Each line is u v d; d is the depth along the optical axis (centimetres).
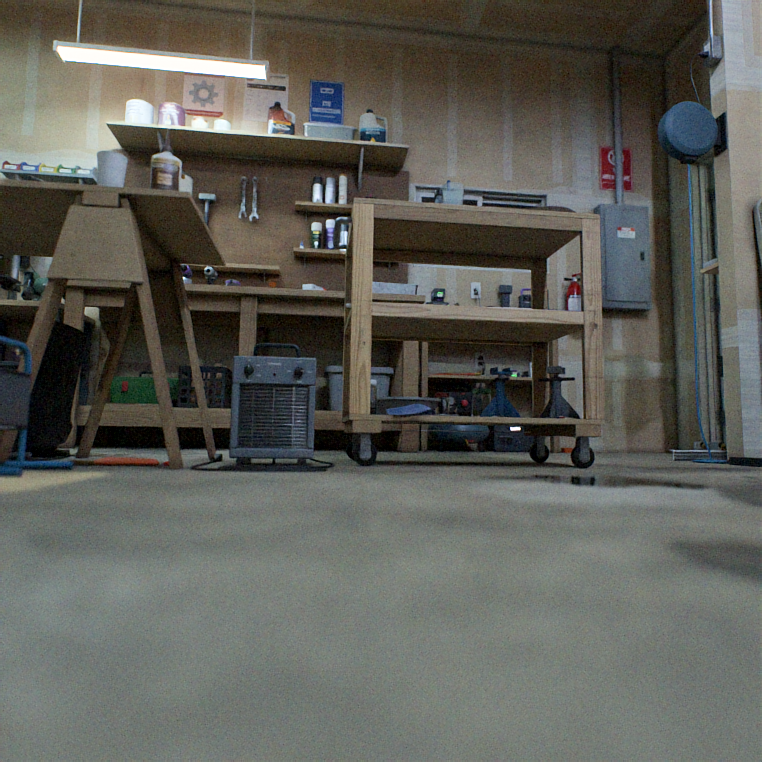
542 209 186.5
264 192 371.3
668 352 399.2
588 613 31.3
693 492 103.6
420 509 73.8
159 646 25.5
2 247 192.3
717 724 19.3
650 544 52.0
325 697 20.8
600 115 410.9
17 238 182.9
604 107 411.9
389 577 38.5
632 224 393.6
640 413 392.0
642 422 391.5
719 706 20.6
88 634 26.8
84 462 148.2
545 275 224.8
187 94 373.3
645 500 88.9
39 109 360.2
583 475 145.1
